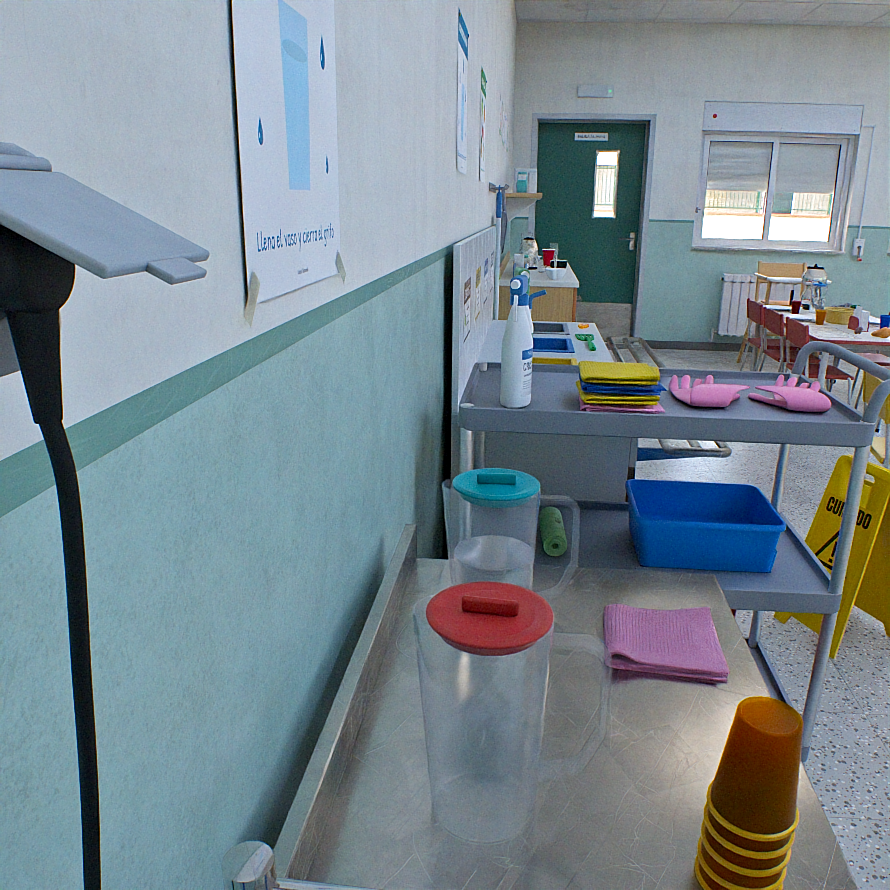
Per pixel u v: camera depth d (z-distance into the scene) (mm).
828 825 697
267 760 692
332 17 780
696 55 6475
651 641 990
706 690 904
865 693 2114
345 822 704
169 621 485
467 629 631
